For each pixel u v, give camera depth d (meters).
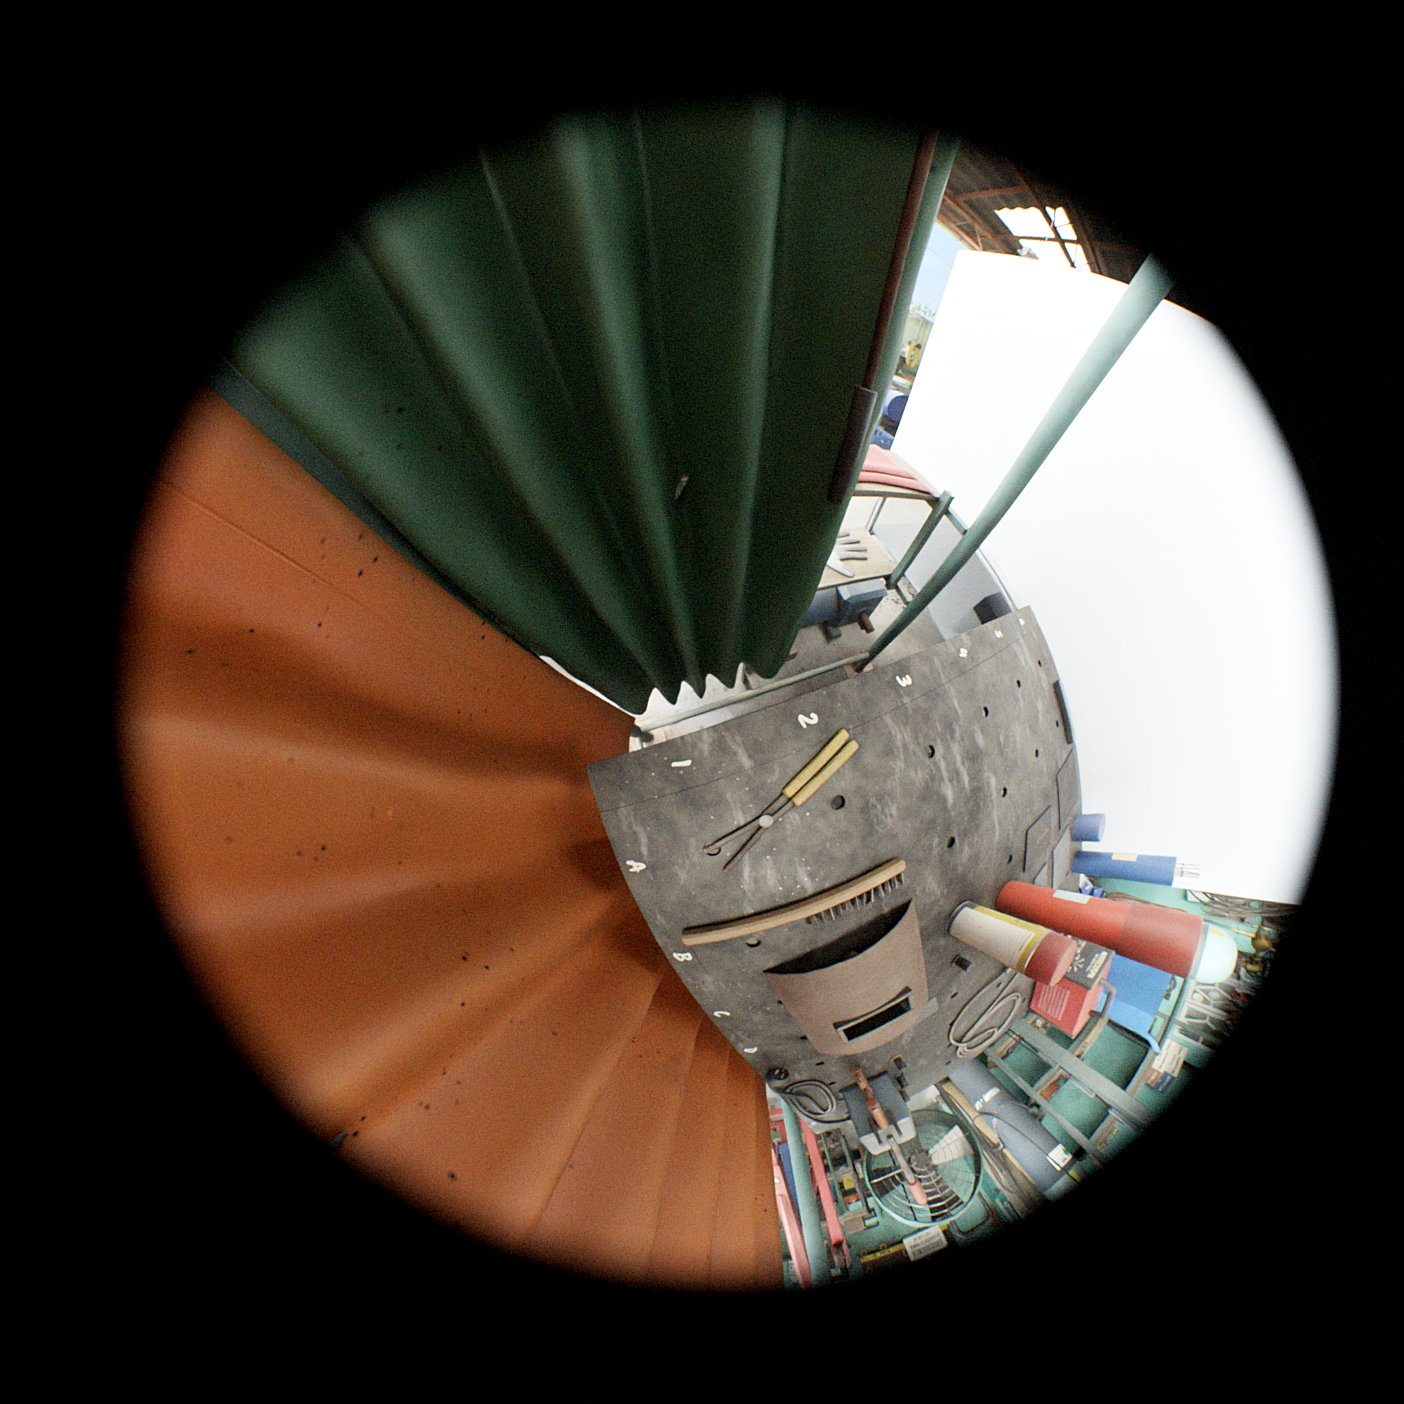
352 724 0.065
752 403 0.130
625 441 0.137
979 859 0.277
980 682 0.359
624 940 0.329
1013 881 0.239
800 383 0.137
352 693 0.083
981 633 0.385
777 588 0.470
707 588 0.442
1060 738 0.318
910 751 0.335
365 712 0.088
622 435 0.132
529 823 0.273
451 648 0.223
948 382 0.271
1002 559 0.550
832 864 0.300
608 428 0.128
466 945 0.081
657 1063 0.115
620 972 0.241
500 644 0.301
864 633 1.314
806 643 1.300
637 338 0.063
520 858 0.258
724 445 0.177
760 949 0.266
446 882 0.126
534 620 0.303
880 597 1.016
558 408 0.114
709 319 0.060
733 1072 0.176
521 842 0.269
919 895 0.274
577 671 0.468
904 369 1.791
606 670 0.557
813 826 0.315
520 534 0.227
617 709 0.739
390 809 0.082
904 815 0.312
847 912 0.277
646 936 0.364
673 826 0.318
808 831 0.314
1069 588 0.318
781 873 0.300
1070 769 0.290
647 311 0.051
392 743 0.100
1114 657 0.206
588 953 0.251
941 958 0.222
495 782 0.208
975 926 0.185
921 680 0.362
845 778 0.330
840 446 0.164
